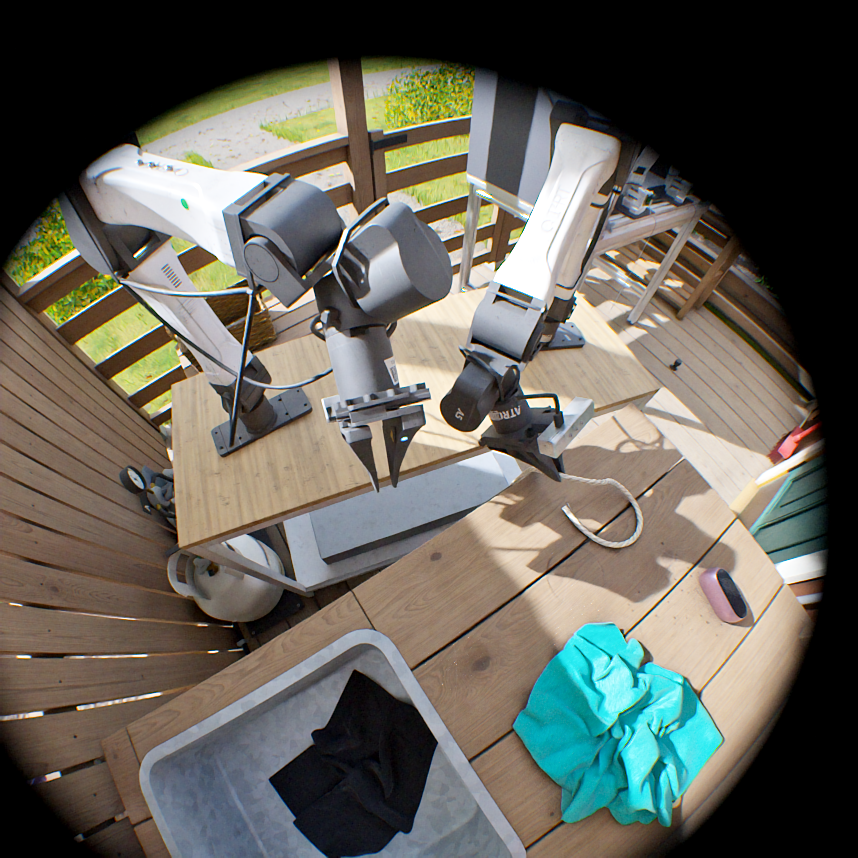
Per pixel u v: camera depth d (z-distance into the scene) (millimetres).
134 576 857
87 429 978
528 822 351
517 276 317
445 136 1135
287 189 210
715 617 415
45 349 904
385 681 576
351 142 1014
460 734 399
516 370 416
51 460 738
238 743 550
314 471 576
